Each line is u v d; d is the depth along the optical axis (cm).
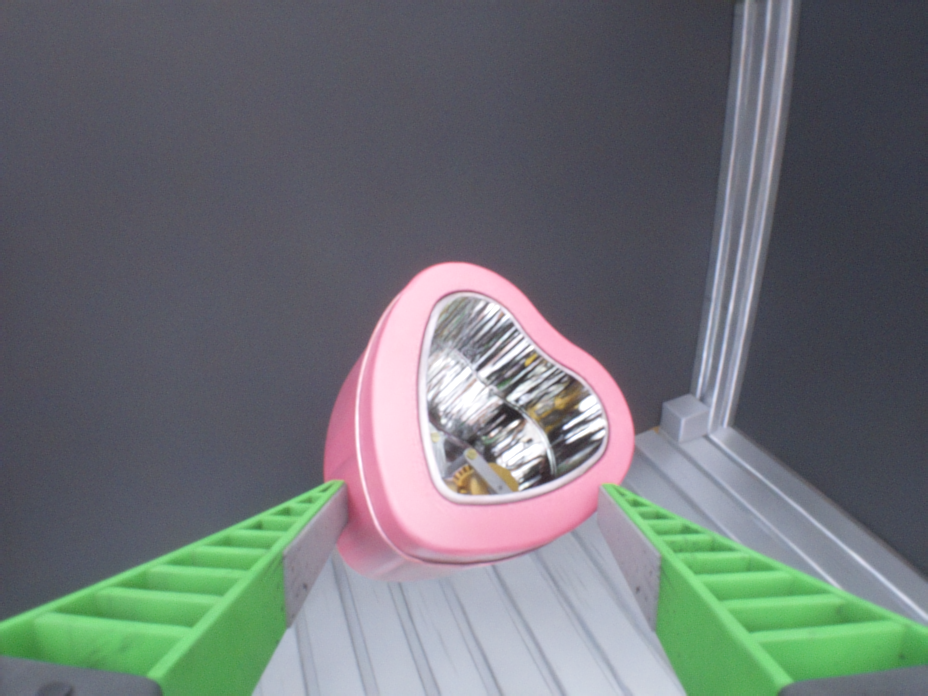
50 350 35.9
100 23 29.0
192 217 36.0
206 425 42.9
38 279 33.7
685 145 48.3
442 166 41.0
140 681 6.4
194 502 45.4
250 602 9.5
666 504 53.3
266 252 38.9
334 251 40.8
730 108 47.5
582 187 46.3
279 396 44.2
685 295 56.3
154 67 31.3
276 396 44.1
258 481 46.9
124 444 40.9
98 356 37.4
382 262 42.6
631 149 46.4
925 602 40.6
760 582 9.8
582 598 44.9
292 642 42.6
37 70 28.8
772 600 8.9
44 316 34.8
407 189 40.8
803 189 46.9
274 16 32.5
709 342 58.6
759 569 10.7
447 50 37.4
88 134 31.4
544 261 48.1
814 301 48.8
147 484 43.0
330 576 48.3
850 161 41.9
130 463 41.7
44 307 34.6
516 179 43.7
